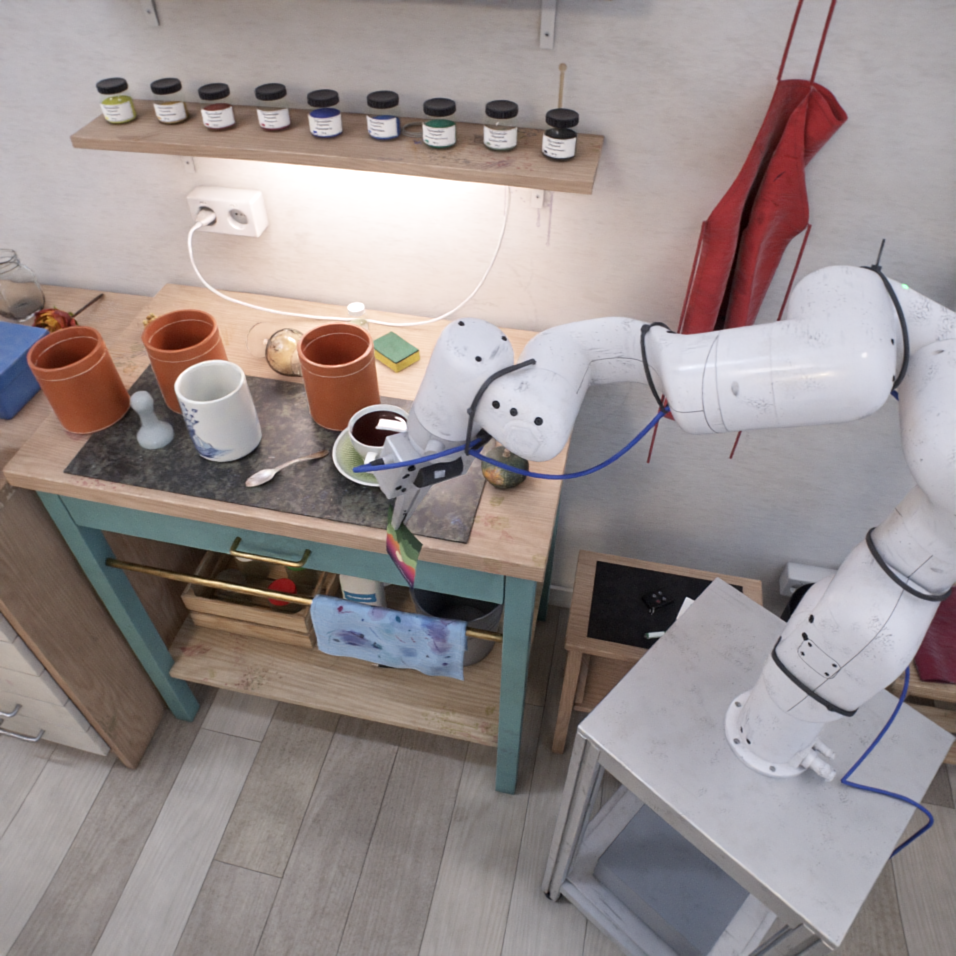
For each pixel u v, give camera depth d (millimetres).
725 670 1080
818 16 999
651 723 1025
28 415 1341
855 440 1489
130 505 1177
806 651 713
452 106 1097
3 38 1275
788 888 879
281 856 1643
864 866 894
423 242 1384
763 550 1771
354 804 1723
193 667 1717
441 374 687
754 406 587
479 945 1525
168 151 1171
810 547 1730
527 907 1575
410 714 1641
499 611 1615
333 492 1156
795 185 1097
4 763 1774
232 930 1537
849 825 928
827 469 1557
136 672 1718
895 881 1601
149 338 1229
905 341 582
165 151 1172
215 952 1508
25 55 1285
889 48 1008
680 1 1022
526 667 1321
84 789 1735
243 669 1714
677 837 1434
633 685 1063
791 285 1217
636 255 1312
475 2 1080
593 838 1530
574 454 1681
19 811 1697
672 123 1143
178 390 1130
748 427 610
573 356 712
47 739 1703
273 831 1680
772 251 1199
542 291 1403
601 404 1563
